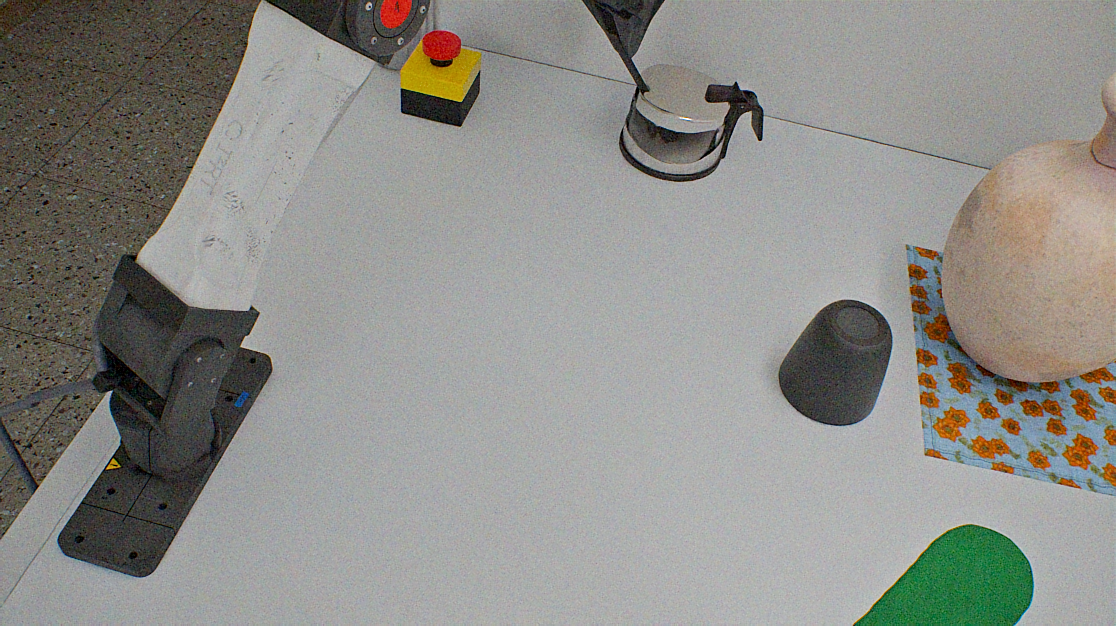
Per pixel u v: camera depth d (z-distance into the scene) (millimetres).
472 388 776
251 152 579
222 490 687
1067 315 716
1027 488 769
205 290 593
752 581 685
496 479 720
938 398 823
